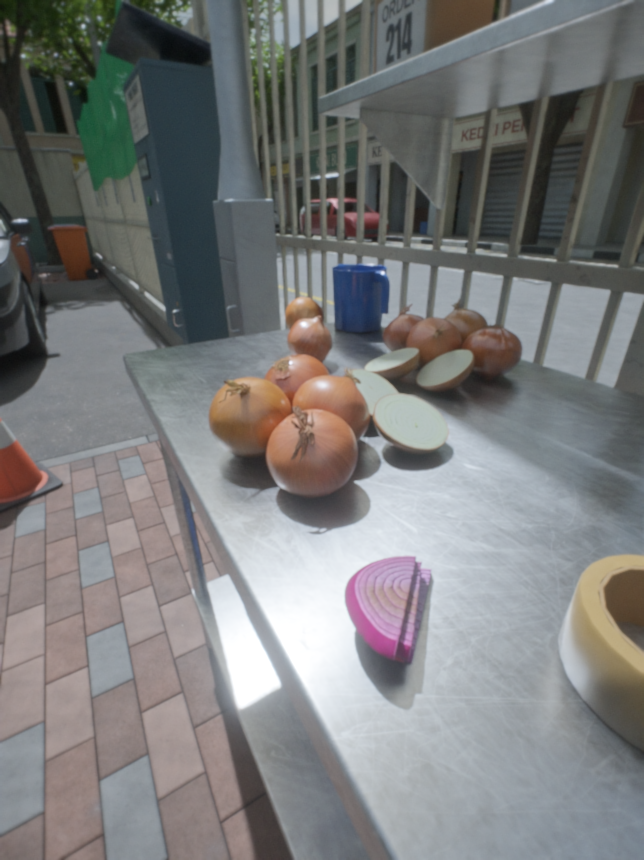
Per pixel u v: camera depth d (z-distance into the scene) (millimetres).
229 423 416
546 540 344
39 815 892
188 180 1519
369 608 251
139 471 2055
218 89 1153
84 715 1062
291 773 744
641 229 628
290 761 760
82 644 1236
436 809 191
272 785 728
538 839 182
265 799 906
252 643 968
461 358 609
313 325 700
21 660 1195
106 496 1880
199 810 890
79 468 2086
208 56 1425
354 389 443
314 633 271
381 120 750
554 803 193
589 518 367
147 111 1403
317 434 366
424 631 272
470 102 696
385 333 751
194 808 893
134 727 1036
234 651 951
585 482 415
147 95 1365
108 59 3232
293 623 278
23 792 922
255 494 405
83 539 1633
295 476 365
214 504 392
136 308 5457
